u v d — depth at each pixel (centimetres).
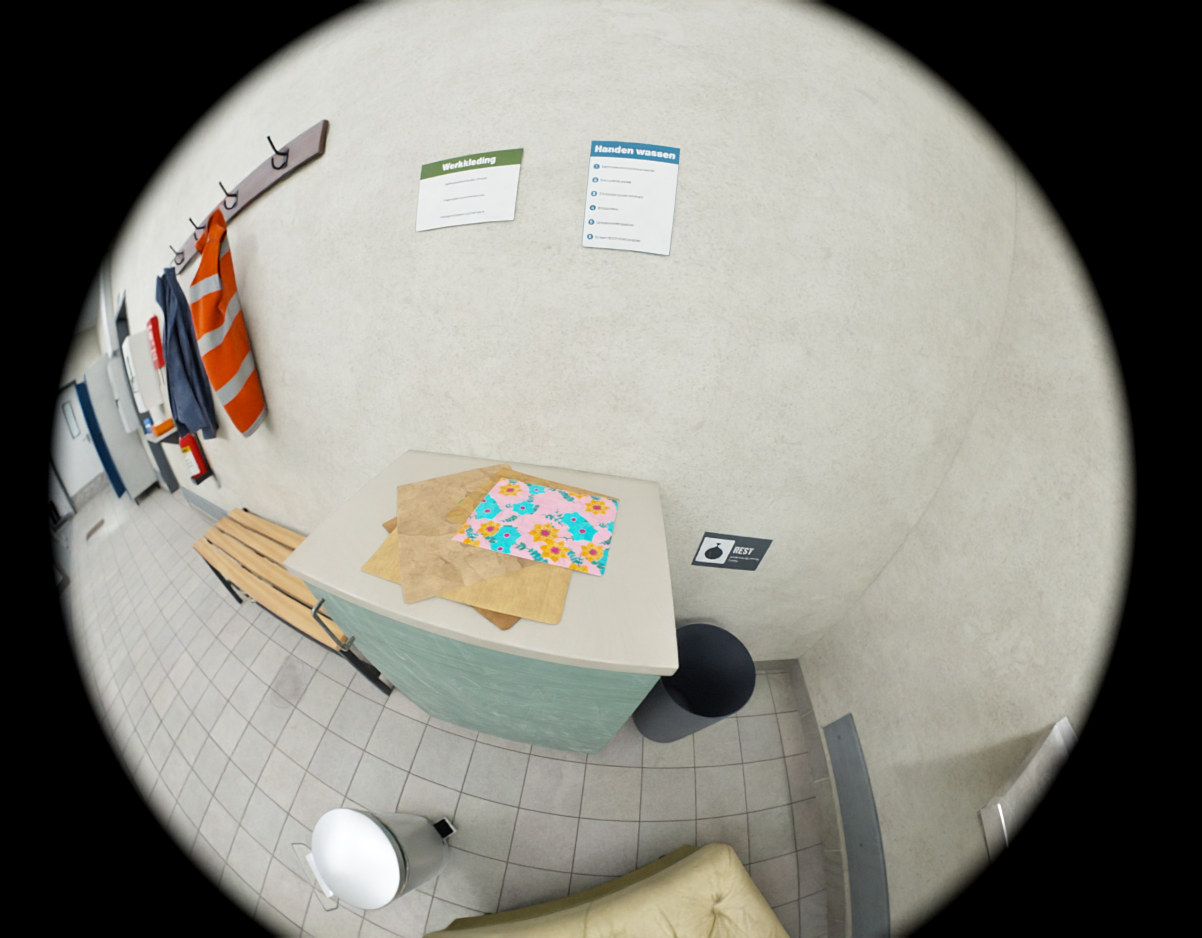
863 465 53.9
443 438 62.8
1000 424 30.1
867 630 71.5
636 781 73.2
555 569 39.5
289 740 53.9
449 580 35.3
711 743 84.3
